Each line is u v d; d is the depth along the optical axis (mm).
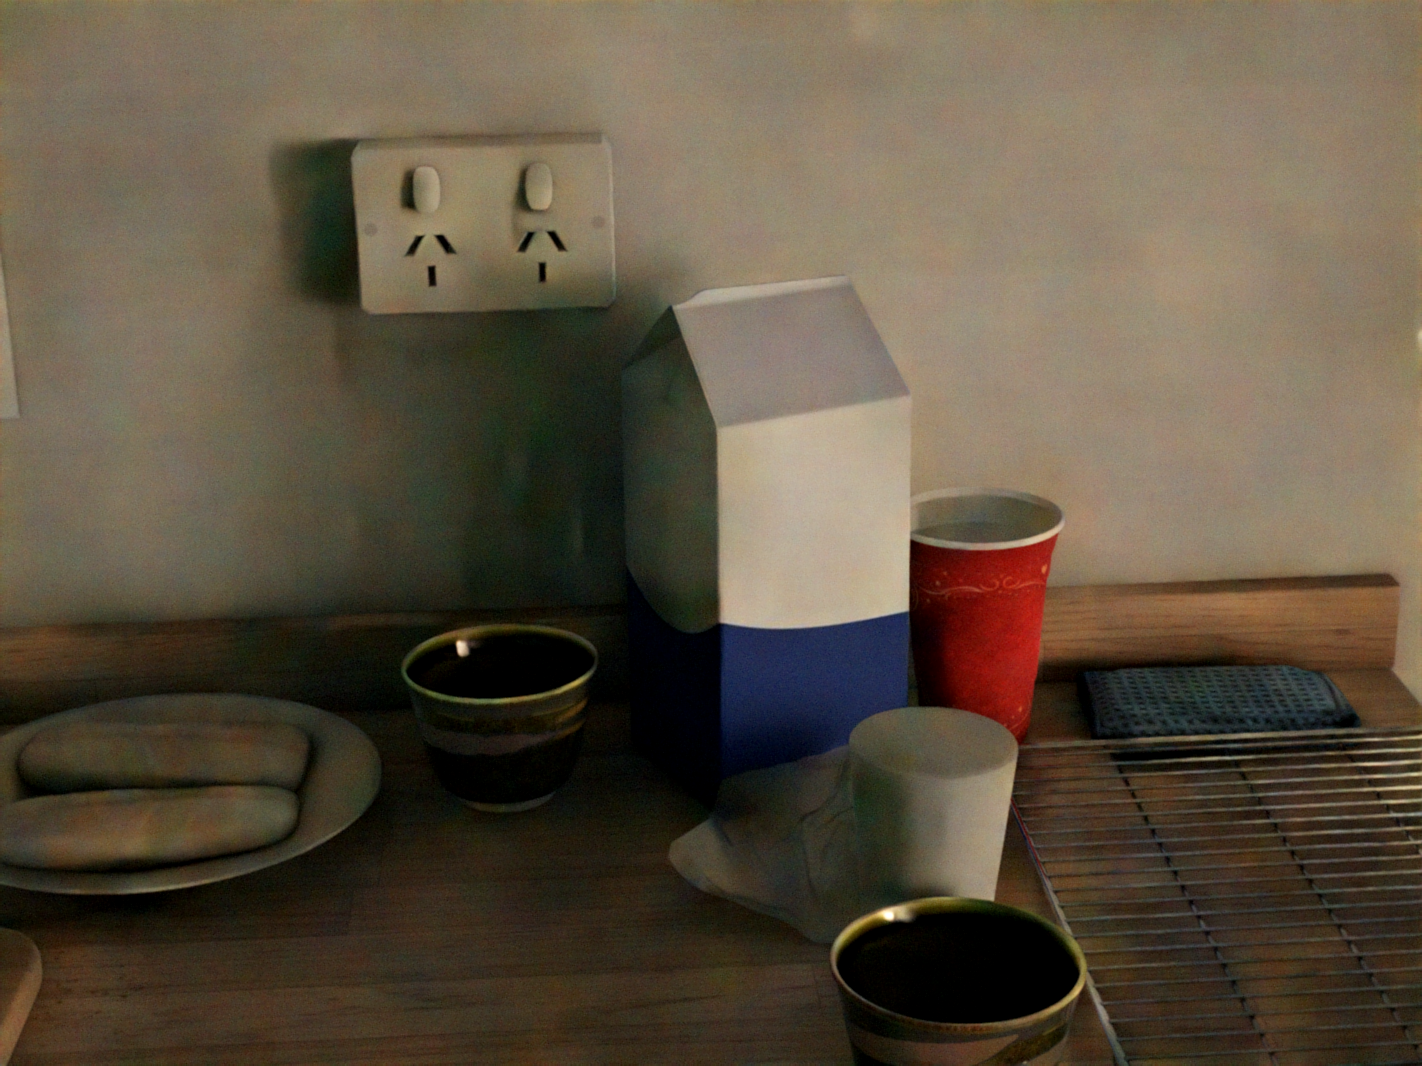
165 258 1163
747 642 1082
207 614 1223
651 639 1141
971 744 919
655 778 1149
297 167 1153
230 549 1212
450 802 1129
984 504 1188
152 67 1133
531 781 1104
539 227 1135
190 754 1121
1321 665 1250
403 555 1219
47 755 1127
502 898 1044
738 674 1085
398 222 1130
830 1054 926
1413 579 1258
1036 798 1124
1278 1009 951
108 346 1175
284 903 1043
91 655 1206
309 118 1145
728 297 1082
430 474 1206
